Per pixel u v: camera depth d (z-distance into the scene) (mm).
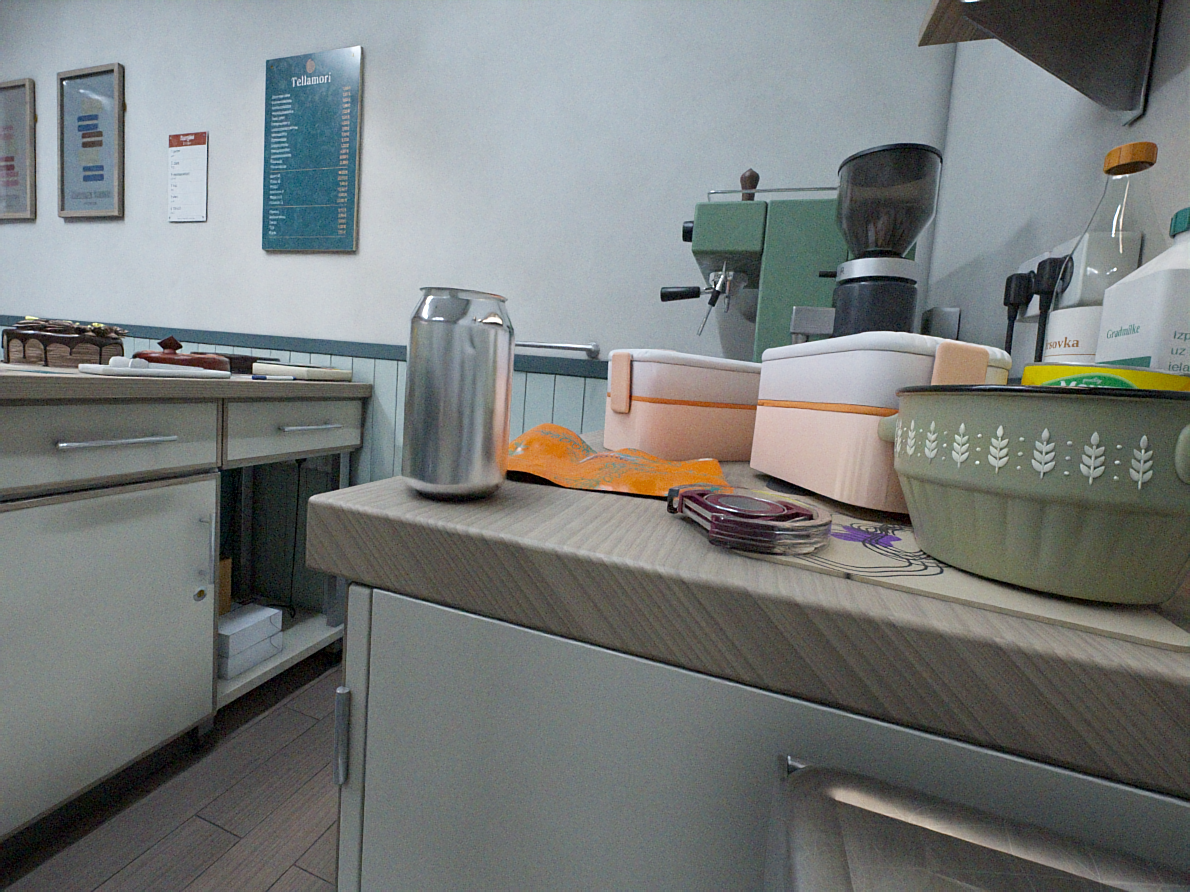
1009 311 633
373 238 1667
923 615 195
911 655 192
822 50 1222
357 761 284
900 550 272
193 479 1199
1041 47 555
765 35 1260
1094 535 201
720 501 285
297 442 1467
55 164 2176
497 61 1495
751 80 1275
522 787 249
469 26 1518
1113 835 175
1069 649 178
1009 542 219
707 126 1315
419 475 292
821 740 204
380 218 1654
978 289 893
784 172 1261
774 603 207
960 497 231
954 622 191
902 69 1171
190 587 1217
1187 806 168
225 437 1263
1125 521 196
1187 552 199
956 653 187
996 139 878
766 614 208
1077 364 293
